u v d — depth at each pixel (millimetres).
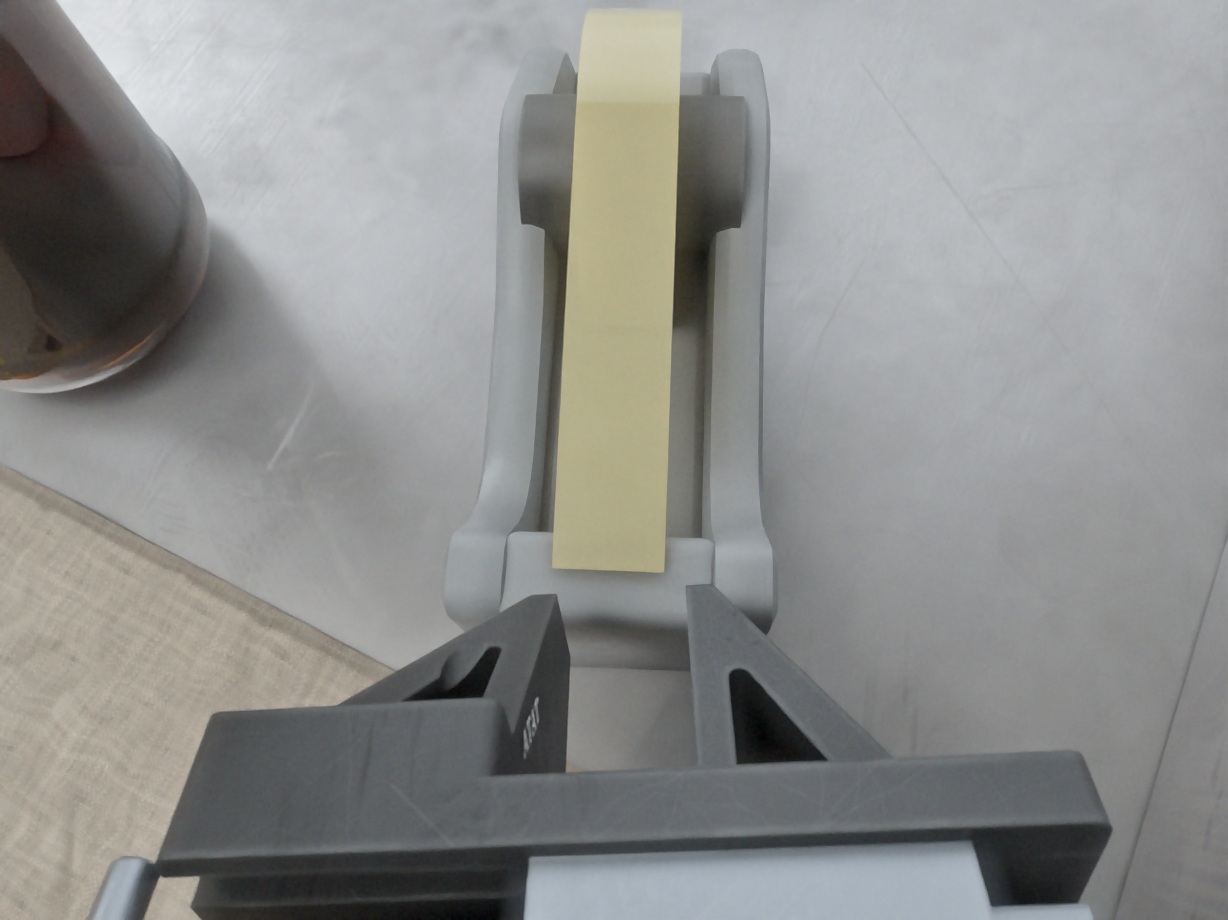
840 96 264
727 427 195
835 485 225
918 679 209
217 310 249
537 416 199
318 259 253
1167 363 232
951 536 219
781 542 221
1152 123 256
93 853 203
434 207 257
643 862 87
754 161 198
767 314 241
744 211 199
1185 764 189
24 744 212
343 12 283
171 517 230
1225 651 193
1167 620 211
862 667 210
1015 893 92
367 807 91
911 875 83
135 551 226
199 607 221
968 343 236
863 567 218
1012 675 208
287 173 263
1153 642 209
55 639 219
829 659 211
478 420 235
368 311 247
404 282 250
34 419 241
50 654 218
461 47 276
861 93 264
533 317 203
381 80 273
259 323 247
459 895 94
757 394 197
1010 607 213
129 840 204
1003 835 84
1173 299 238
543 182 196
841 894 83
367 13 282
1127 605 212
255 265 253
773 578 162
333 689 213
